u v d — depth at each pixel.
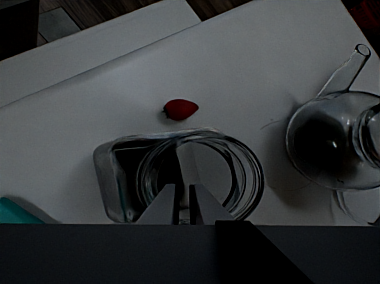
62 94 0.288
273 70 0.374
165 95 0.323
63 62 0.306
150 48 0.324
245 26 0.365
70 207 0.283
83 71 0.313
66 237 0.059
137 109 0.312
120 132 0.304
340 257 0.052
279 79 0.376
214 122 0.341
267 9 0.378
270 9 0.380
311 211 0.376
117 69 0.308
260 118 0.362
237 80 0.355
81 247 0.055
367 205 0.409
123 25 0.331
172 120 0.324
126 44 0.330
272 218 0.356
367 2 1.411
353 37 0.425
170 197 0.137
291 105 0.379
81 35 0.315
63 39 0.308
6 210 0.245
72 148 0.287
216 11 1.381
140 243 0.057
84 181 0.289
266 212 0.354
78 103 0.293
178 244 0.056
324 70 0.402
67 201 0.282
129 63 0.313
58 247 0.055
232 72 0.354
